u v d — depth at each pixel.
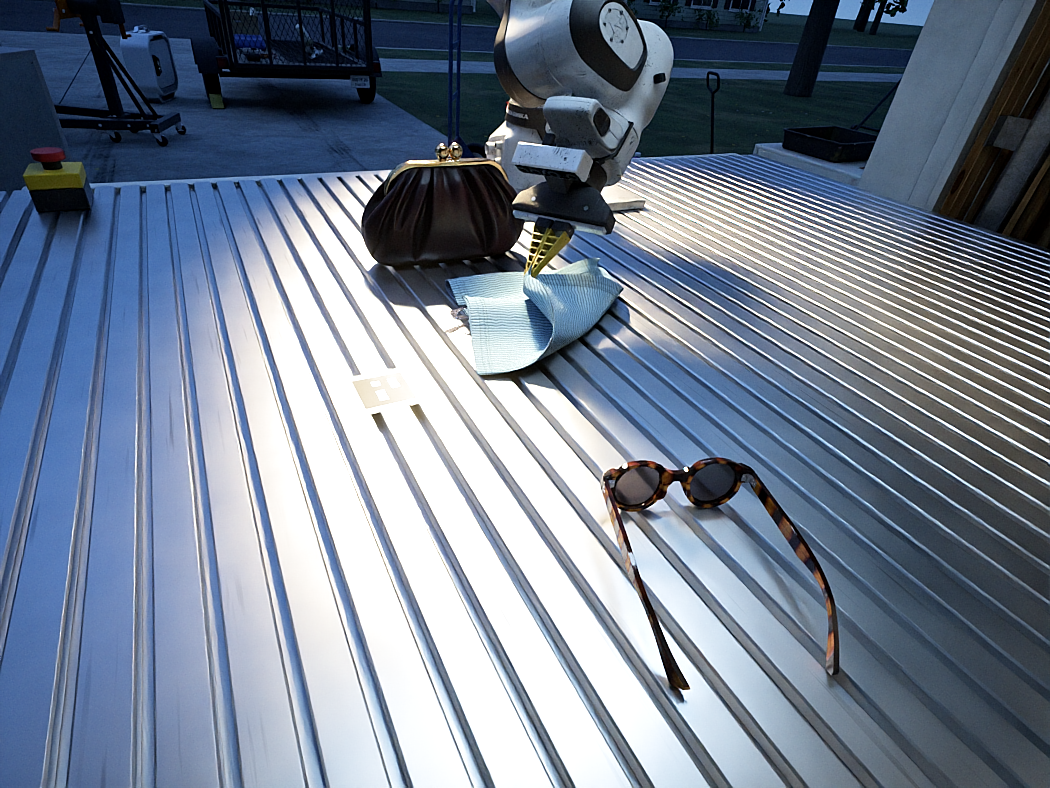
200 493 0.455
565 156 0.625
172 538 0.403
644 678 0.355
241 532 0.412
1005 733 0.335
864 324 0.767
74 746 0.294
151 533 0.407
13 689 0.315
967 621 0.396
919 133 1.309
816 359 0.680
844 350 0.711
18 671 0.323
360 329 0.659
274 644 0.346
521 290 0.744
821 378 0.645
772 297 0.817
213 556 0.408
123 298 0.676
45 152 0.853
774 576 0.415
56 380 0.559
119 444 0.476
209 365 0.578
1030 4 1.081
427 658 0.358
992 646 0.384
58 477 0.442
